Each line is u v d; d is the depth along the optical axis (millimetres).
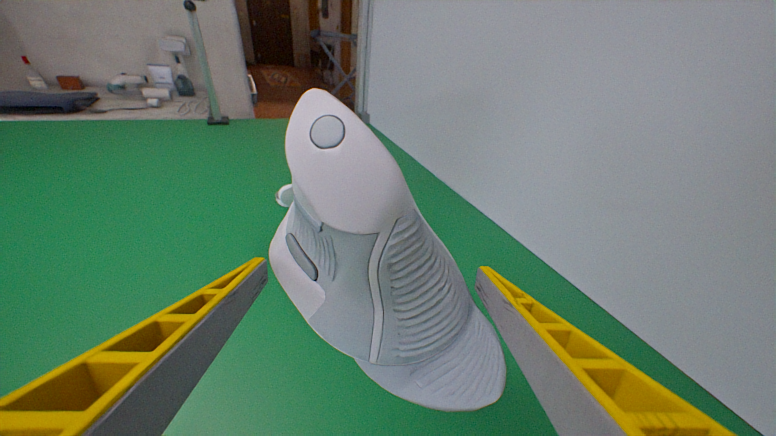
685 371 329
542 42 419
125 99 1224
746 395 287
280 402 255
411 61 748
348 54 5714
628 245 361
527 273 448
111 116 1031
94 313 305
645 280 351
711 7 266
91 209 451
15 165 533
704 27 272
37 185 488
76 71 1287
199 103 1303
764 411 278
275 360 286
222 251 407
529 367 75
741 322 282
